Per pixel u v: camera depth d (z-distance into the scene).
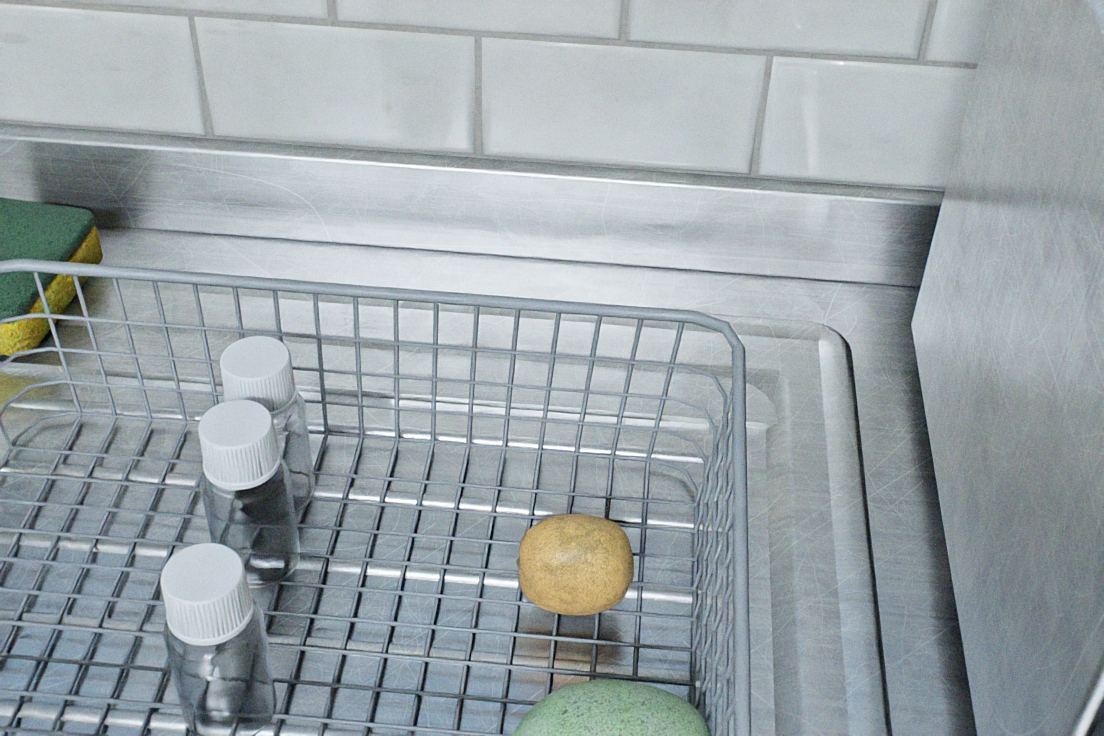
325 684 0.581
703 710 0.554
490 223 0.796
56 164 0.796
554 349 0.656
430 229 0.803
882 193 0.766
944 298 0.670
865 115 0.741
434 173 0.777
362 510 0.663
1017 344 0.537
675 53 0.728
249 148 0.783
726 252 0.795
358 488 0.671
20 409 0.709
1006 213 0.569
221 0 0.731
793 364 0.743
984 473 0.570
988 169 0.605
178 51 0.753
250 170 0.787
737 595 0.513
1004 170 0.578
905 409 0.722
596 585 0.585
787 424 0.707
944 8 0.698
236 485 0.576
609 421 0.714
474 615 0.612
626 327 0.762
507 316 0.767
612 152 0.770
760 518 0.666
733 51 0.726
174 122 0.783
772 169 0.768
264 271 0.795
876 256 0.788
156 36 0.748
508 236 0.801
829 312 0.781
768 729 0.577
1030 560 0.498
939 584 0.633
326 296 0.774
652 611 0.622
